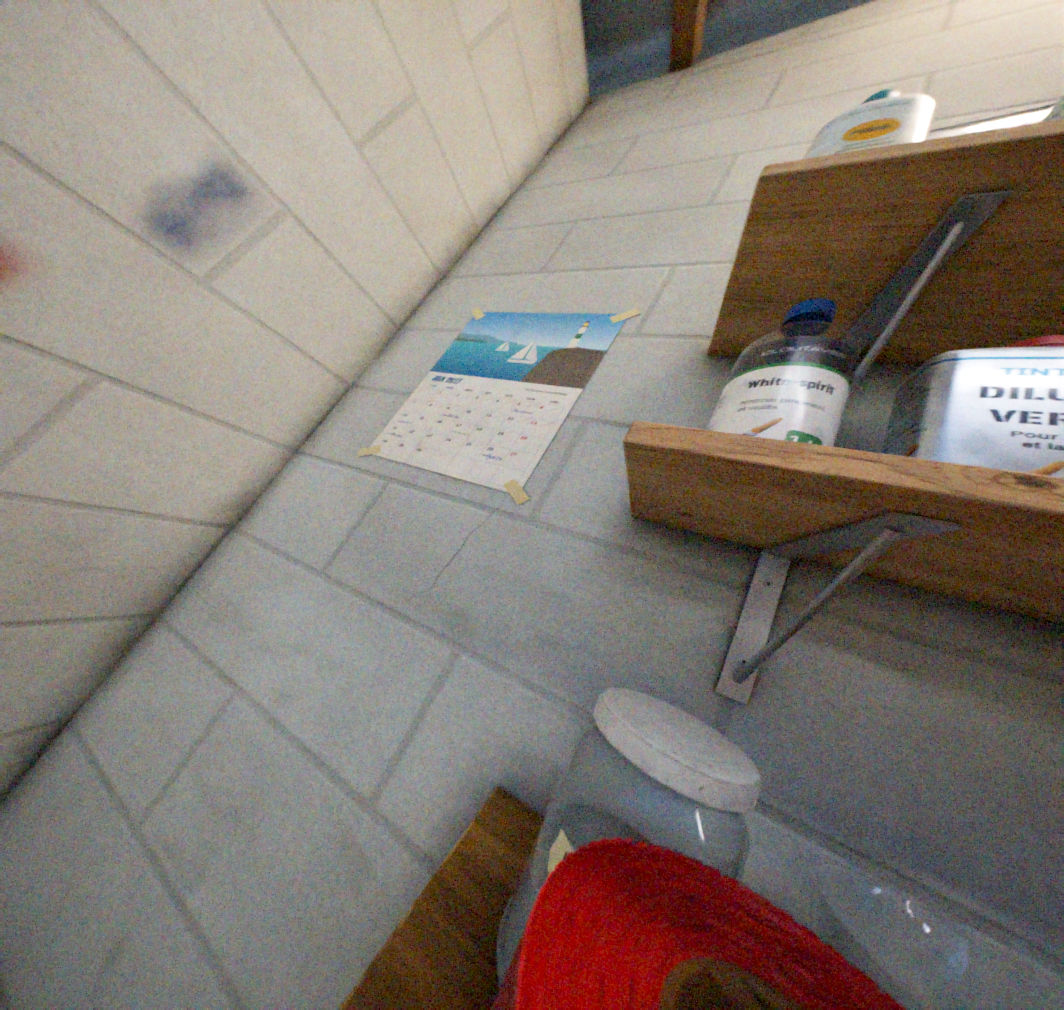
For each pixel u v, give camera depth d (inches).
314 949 11.28
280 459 23.52
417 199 25.01
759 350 10.58
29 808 17.09
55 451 15.16
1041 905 7.81
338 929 11.34
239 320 18.91
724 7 32.15
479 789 11.95
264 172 17.58
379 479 20.41
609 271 22.98
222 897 12.77
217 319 18.12
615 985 3.41
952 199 8.99
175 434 18.38
